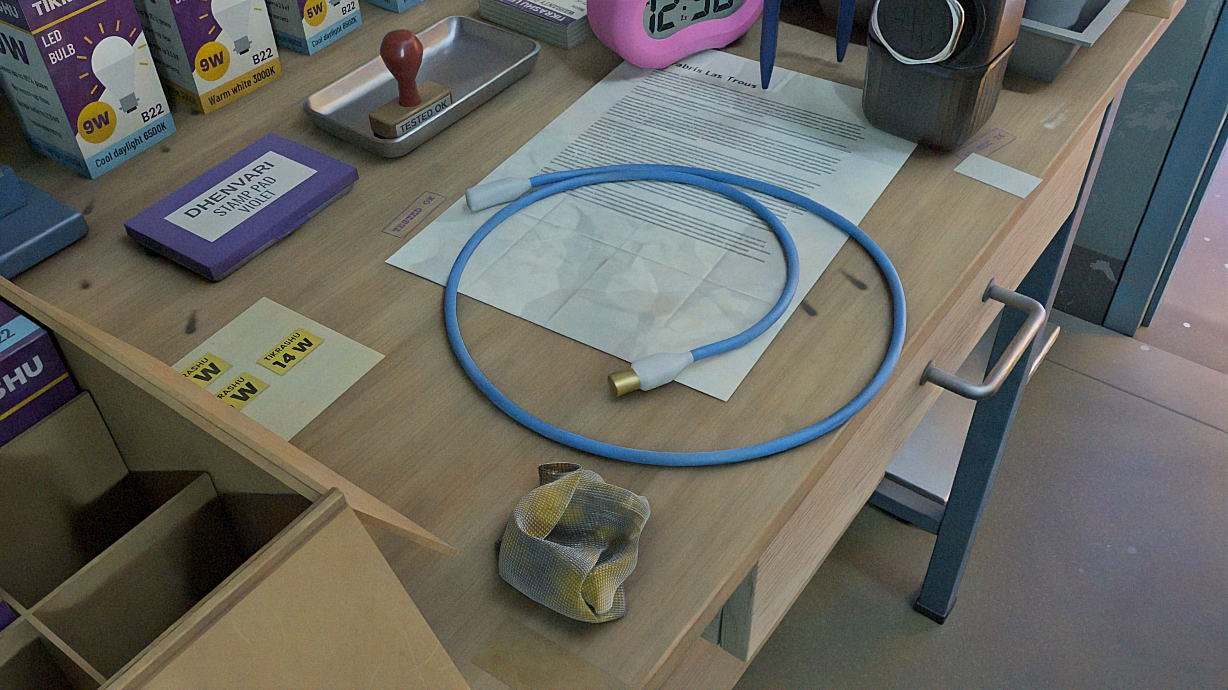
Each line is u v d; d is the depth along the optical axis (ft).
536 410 1.718
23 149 2.294
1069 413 5.242
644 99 2.374
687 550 1.519
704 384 1.747
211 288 1.952
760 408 1.710
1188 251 6.097
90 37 2.086
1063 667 4.278
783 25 2.605
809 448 1.648
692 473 1.618
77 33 2.062
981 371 5.066
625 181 2.154
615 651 1.408
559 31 2.527
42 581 1.393
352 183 2.151
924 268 1.945
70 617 1.153
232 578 0.988
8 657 1.107
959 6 1.932
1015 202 2.079
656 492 1.594
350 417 1.717
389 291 1.934
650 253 1.990
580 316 1.871
